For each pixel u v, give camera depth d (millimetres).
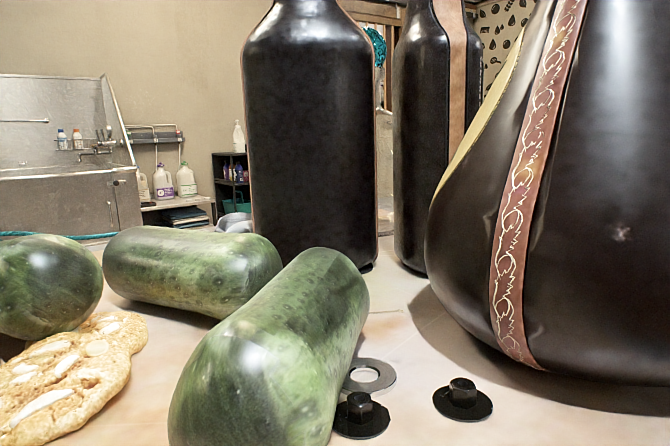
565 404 179
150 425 176
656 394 184
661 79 163
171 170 3189
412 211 333
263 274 250
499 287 177
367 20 3943
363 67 319
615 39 172
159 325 270
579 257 158
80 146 2717
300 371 128
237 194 3462
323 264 204
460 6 317
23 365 191
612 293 154
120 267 280
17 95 2562
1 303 209
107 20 2821
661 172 154
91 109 2793
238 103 3418
